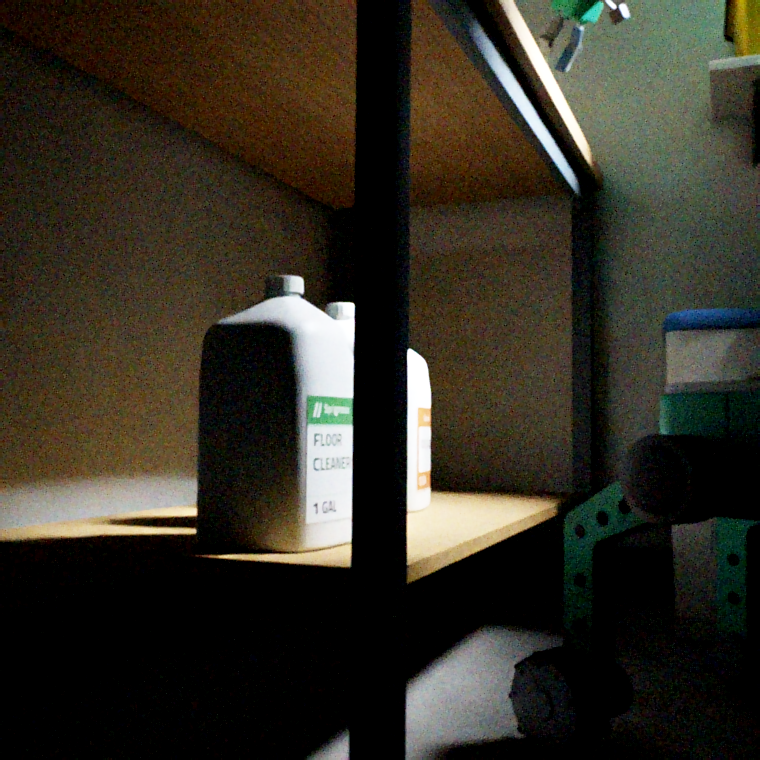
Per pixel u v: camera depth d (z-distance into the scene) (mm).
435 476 2022
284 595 1808
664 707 1107
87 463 1276
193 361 1529
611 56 1926
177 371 1485
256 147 1616
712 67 1587
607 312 1897
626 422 1869
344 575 819
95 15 1101
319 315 968
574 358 1834
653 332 1859
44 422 1198
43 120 1204
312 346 921
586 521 967
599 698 916
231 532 923
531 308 1960
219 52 1207
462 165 1715
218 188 1611
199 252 1551
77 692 1147
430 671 1261
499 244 1997
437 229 2055
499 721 1048
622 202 1899
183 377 1501
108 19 1112
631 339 1875
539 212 1966
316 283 1983
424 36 1152
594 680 916
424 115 1443
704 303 1824
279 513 900
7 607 1133
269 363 914
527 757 934
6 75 1144
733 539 1140
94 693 1143
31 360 1178
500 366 1979
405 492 793
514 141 1569
